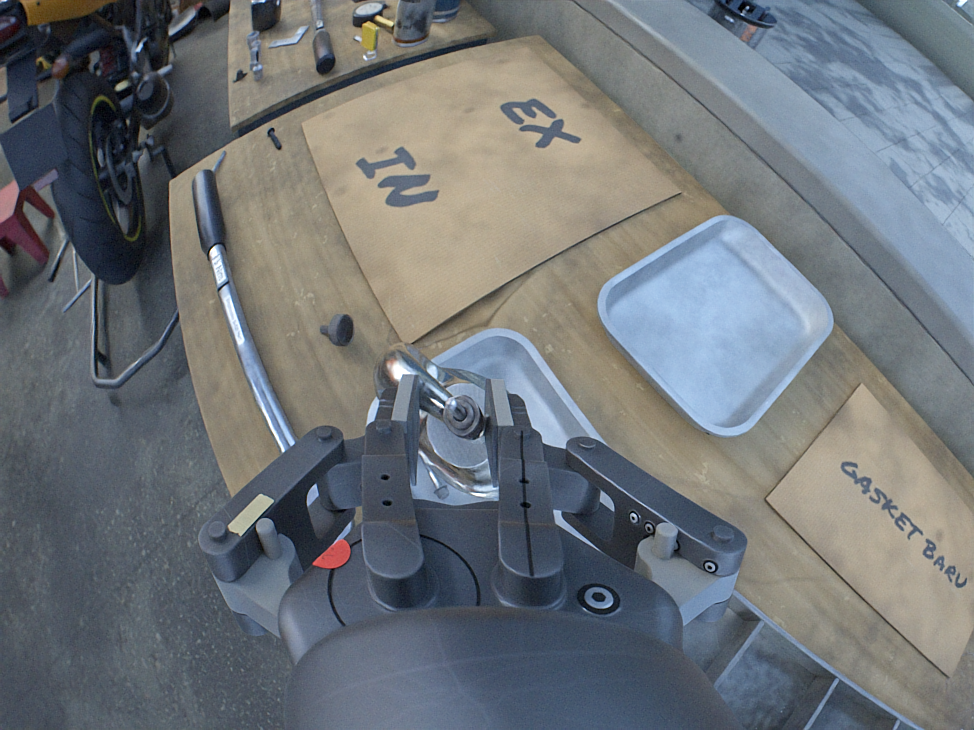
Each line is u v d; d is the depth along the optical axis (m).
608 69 0.558
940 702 0.362
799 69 3.017
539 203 0.410
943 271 0.523
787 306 0.509
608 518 0.133
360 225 0.299
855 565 0.395
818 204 0.508
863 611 0.379
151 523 0.312
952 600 0.427
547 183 0.426
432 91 0.399
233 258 0.210
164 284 0.504
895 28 6.002
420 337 0.298
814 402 0.468
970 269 0.568
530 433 0.127
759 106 0.503
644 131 0.542
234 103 0.259
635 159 0.504
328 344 0.252
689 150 0.563
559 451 0.133
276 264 0.240
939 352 0.521
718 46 0.545
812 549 0.386
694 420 0.359
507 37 0.621
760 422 0.425
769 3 3.701
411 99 0.379
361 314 0.277
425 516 0.081
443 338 0.311
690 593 0.098
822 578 0.378
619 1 0.499
